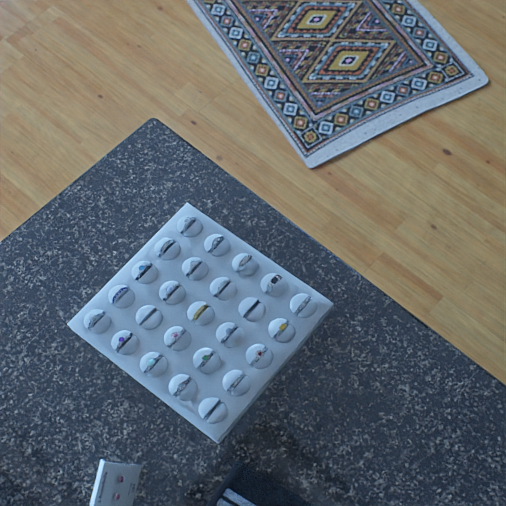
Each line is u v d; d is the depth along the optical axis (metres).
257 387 0.602
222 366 0.609
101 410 0.622
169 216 0.694
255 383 0.603
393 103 1.801
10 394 0.628
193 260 0.643
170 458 0.606
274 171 1.734
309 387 0.628
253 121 1.791
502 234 1.664
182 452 0.607
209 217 0.694
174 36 1.896
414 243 1.657
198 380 0.605
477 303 1.599
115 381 0.632
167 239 0.652
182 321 0.625
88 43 1.889
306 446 0.609
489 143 1.760
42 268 0.674
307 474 0.600
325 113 1.790
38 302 0.661
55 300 0.662
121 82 1.840
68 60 1.868
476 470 0.600
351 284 0.665
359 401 0.623
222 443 0.610
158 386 0.603
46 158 1.754
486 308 1.594
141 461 0.605
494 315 1.588
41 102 1.818
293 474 0.600
